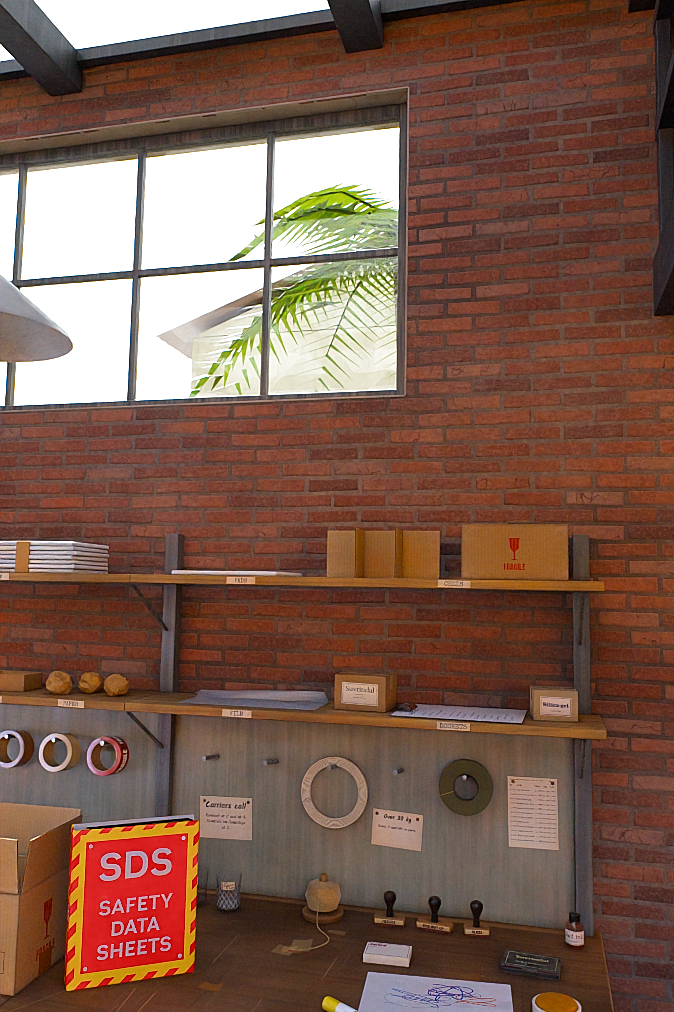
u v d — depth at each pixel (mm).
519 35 2306
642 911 2003
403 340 2369
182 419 2443
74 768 2364
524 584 1858
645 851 2016
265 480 2356
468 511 2207
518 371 2210
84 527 2486
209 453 2407
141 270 2613
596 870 2040
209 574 2062
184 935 1742
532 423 2190
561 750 2046
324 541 2297
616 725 2060
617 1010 1995
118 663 2410
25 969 1664
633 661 2067
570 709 1890
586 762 2007
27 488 2546
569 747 2042
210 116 2535
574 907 2002
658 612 2066
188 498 2408
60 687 2176
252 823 2219
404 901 2101
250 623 2324
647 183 2178
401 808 2127
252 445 2378
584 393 2162
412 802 2122
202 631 2359
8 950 1637
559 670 2109
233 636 2332
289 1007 1604
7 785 2411
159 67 2582
